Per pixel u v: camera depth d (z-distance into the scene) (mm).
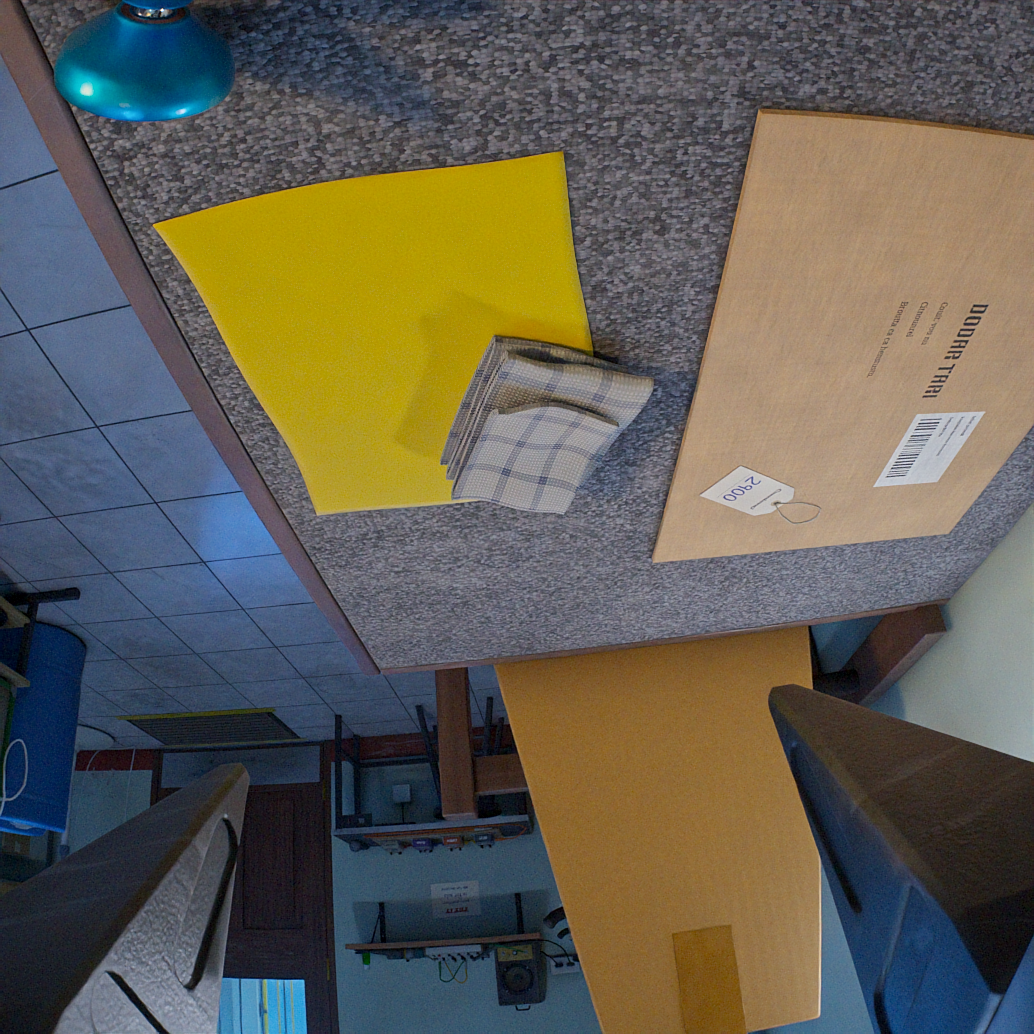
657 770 630
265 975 2962
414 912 3100
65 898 70
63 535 1847
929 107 249
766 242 302
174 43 174
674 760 633
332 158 256
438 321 331
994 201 283
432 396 373
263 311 313
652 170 274
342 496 438
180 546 1953
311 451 399
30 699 2104
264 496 430
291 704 3062
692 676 671
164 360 330
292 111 237
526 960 2797
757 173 272
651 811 612
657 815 610
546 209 285
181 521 1853
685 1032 518
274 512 445
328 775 3434
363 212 277
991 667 613
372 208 276
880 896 66
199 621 2343
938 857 58
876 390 392
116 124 227
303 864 3223
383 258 298
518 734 653
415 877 3180
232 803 98
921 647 691
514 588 559
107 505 1758
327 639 2536
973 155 263
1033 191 277
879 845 66
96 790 3411
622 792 622
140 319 307
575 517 484
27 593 2091
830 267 316
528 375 338
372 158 258
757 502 479
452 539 492
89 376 1382
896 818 65
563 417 360
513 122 252
